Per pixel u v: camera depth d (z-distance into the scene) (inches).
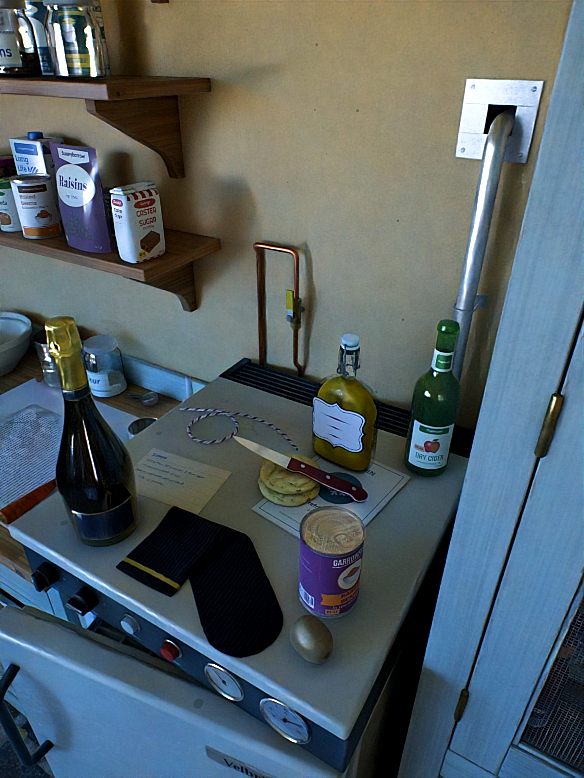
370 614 25.70
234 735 25.55
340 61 32.65
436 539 29.70
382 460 35.38
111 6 38.92
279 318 43.92
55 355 24.10
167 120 39.19
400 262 36.46
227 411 40.07
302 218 38.75
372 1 30.35
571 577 18.27
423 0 29.09
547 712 22.44
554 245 13.98
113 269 38.43
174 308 49.66
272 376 44.99
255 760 25.60
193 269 46.30
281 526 30.24
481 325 35.56
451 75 30.00
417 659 37.87
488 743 24.56
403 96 31.74
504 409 16.76
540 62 27.72
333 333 41.87
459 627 22.13
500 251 32.87
